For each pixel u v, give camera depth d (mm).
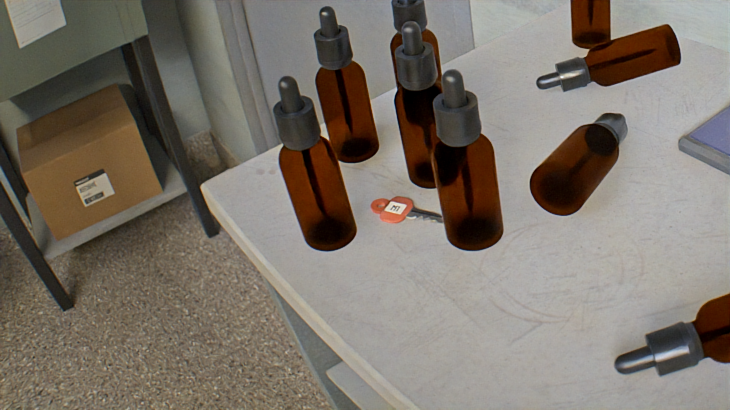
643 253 360
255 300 1421
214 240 1600
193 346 1239
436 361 292
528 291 336
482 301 329
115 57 1639
